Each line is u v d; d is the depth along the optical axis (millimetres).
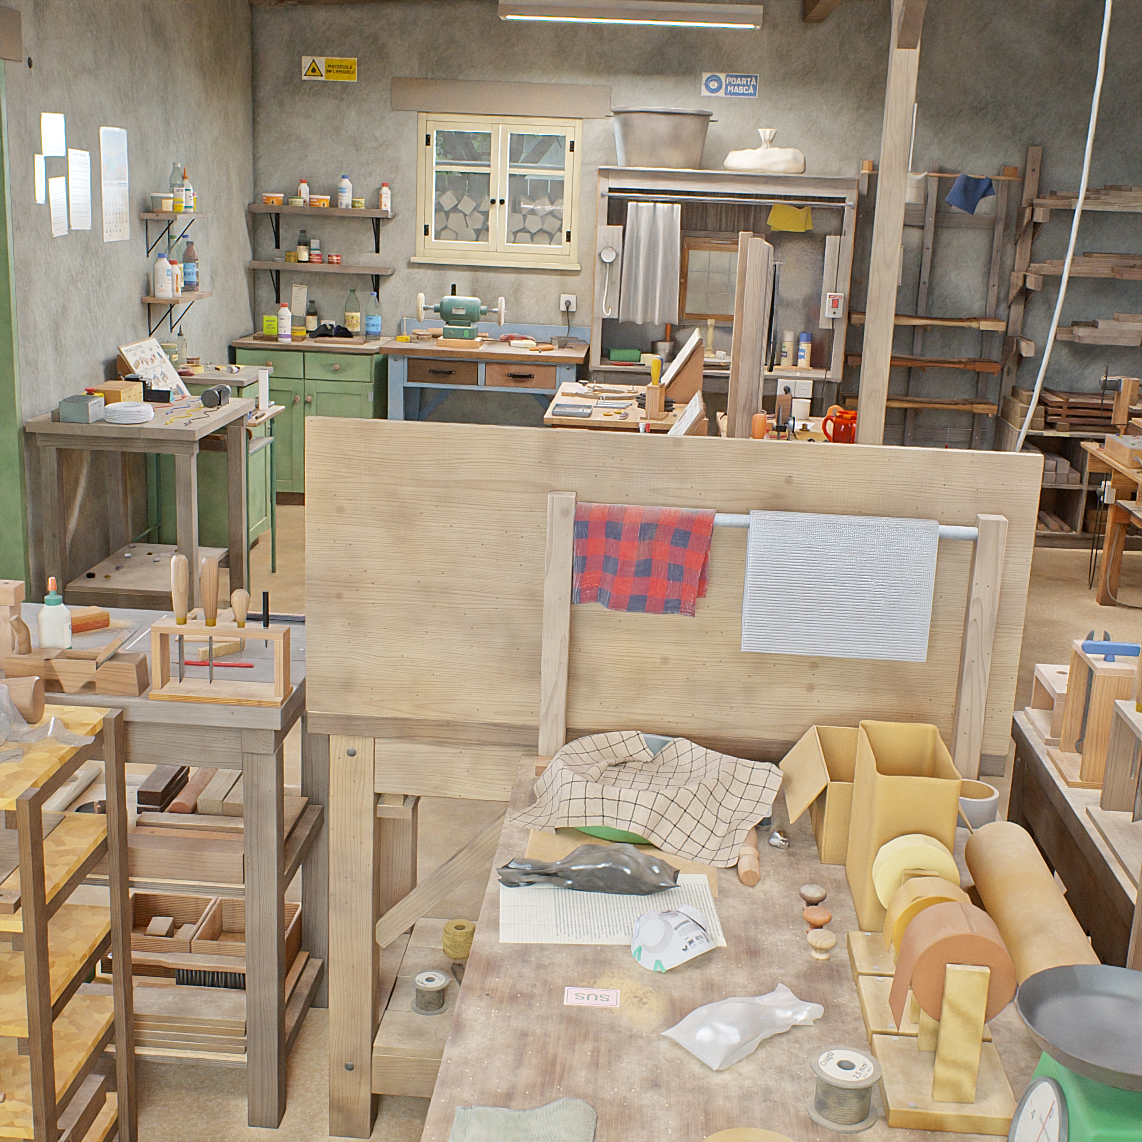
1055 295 8178
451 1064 1689
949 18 7864
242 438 6115
